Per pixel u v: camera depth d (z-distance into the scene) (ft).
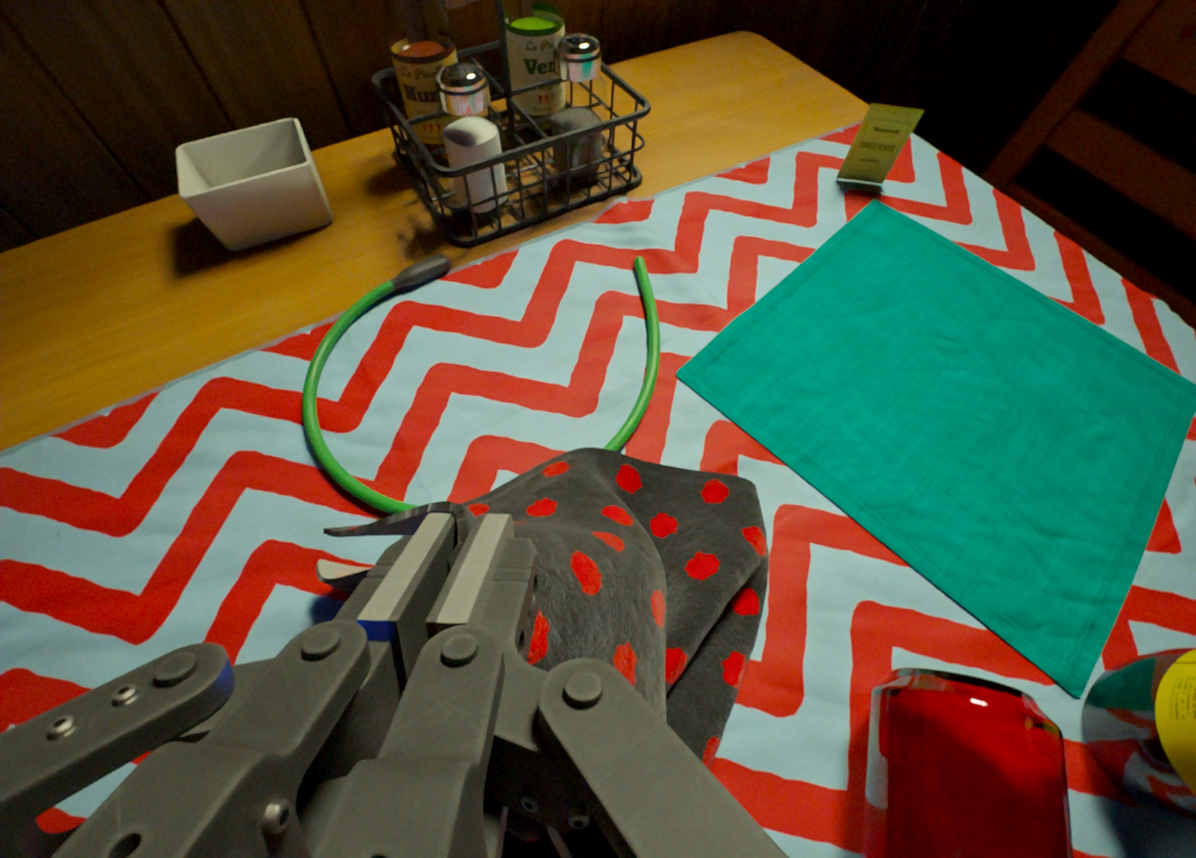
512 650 0.261
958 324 1.133
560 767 0.206
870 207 1.331
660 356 1.072
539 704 0.211
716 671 0.711
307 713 0.208
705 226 1.280
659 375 1.048
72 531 0.860
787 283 1.181
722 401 1.015
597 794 0.176
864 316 1.137
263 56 1.347
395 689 0.275
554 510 0.741
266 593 0.818
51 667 0.754
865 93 2.713
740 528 0.816
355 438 0.961
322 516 0.884
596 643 0.491
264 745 0.193
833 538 0.882
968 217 1.330
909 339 1.107
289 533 0.868
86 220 1.425
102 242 1.220
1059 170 2.905
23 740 0.194
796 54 2.267
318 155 1.402
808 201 1.341
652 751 0.191
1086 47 1.857
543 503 0.765
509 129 1.298
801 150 1.458
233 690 0.238
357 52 1.451
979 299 1.174
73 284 1.149
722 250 1.237
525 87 1.235
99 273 1.167
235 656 0.771
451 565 0.343
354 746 0.244
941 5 2.464
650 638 0.585
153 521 0.872
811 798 0.696
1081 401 1.036
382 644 0.266
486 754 0.199
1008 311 1.158
